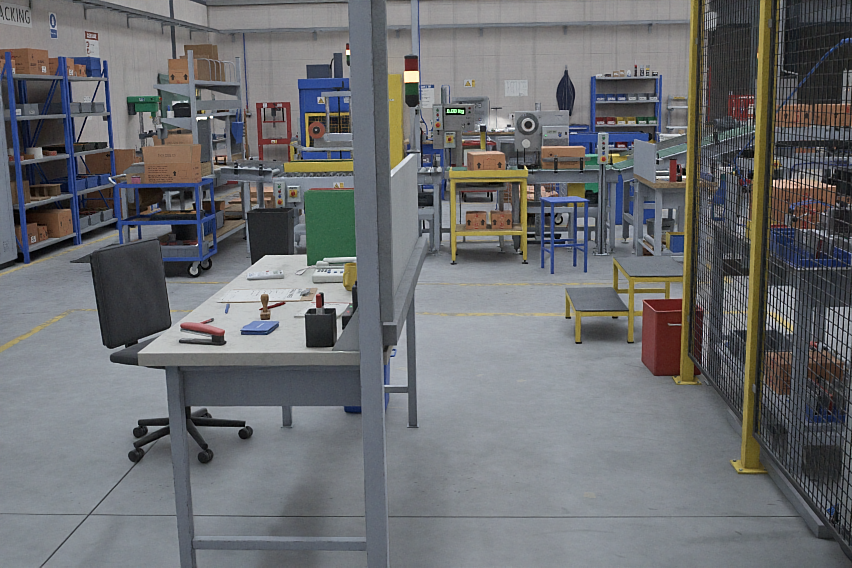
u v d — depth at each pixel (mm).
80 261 9198
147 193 8952
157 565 3144
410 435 4321
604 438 4234
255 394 2833
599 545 3230
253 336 2897
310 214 4053
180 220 8144
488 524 3407
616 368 5306
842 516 2867
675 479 3767
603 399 4774
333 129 12224
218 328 2812
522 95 17276
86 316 6846
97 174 11338
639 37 16995
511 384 5052
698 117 4703
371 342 2621
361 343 2623
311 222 4059
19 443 4299
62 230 9943
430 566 3109
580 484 3740
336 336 2808
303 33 17256
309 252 4084
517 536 3309
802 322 3214
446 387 5023
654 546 3213
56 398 4950
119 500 3666
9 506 3622
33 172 10268
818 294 3592
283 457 4083
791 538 3244
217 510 3564
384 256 2579
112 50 12728
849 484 2809
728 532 3302
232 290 3584
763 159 3606
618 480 3771
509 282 7792
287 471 3928
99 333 6334
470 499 3622
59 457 4121
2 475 3928
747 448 3822
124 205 8691
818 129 8807
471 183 9276
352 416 4593
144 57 13968
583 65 17132
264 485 3789
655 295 7187
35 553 3238
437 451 4120
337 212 4046
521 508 3534
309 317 2739
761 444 3676
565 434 4294
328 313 2816
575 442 4193
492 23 16817
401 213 3378
